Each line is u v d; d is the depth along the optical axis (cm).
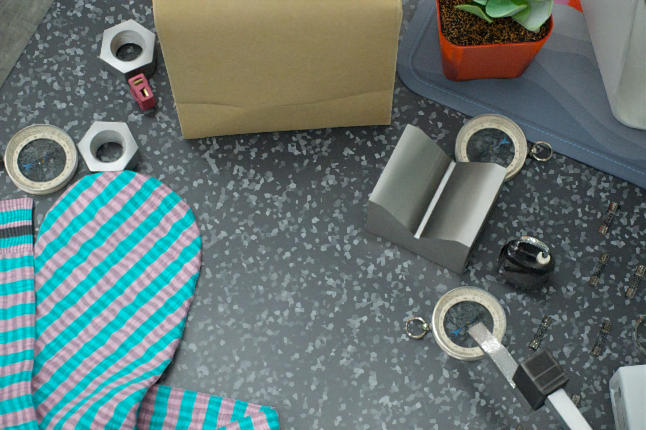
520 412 86.4
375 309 88.3
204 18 77.7
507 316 88.2
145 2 94.4
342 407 86.4
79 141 91.4
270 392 86.7
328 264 89.1
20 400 84.2
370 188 90.7
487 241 89.7
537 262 85.2
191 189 90.5
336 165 91.1
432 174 87.2
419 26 93.9
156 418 85.7
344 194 90.5
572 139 91.6
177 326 87.2
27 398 84.2
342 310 88.2
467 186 86.3
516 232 89.9
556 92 92.5
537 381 74.7
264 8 77.5
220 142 91.5
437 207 87.0
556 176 91.0
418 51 93.3
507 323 88.1
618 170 91.0
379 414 86.3
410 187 86.2
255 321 88.0
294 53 81.2
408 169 86.1
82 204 88.9
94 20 94.0
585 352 87.6
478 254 89.4
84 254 88.5
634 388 83.3
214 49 80.3
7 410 84.3
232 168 91.0
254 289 88.6
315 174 90.9
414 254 89.4
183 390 86.4
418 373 87.1
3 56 185.3
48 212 89.4
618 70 85.5
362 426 86.1
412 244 88.2
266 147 91.4
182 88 85.0
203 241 89.5
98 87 92.6
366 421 86.2
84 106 92.2
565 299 88.6
